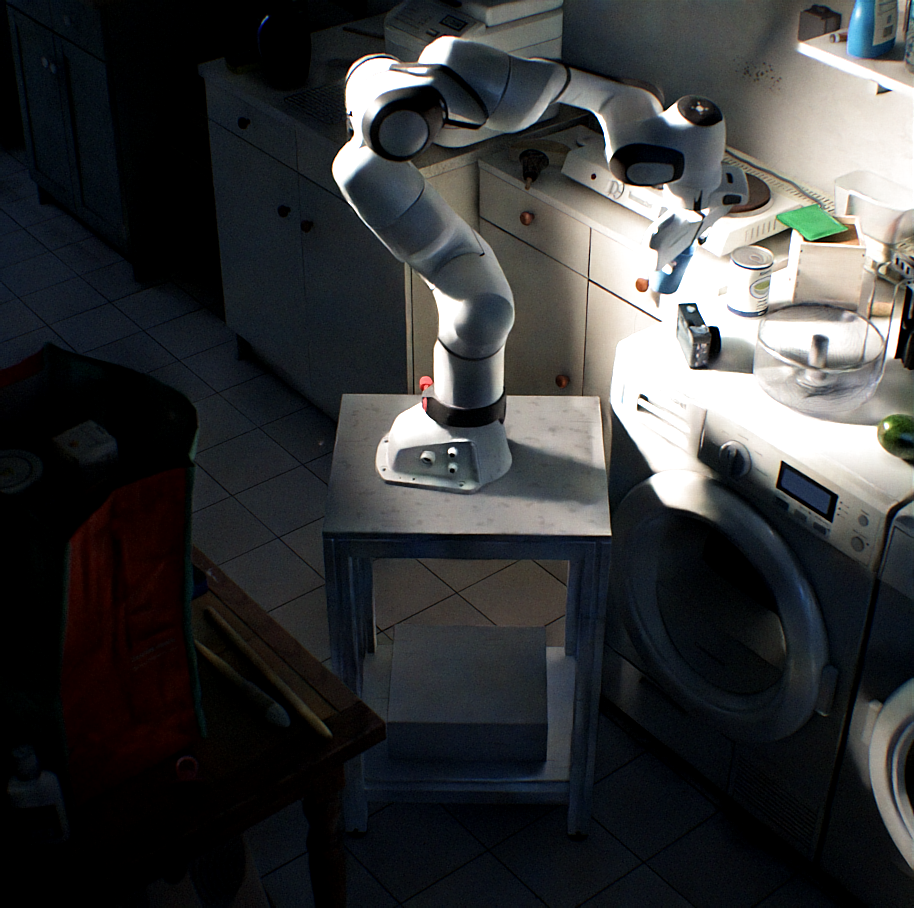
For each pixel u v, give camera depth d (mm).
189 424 1986
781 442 2460
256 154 3665
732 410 2529
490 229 3351
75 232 4820
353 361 3659
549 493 2529
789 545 2529
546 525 2462
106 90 4187
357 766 2753
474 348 2370
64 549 1749
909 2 2572
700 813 2931
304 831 2885
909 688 2368
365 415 2705
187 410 2049
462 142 3273
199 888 2490
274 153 3594
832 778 2666
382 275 3411
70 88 4414
